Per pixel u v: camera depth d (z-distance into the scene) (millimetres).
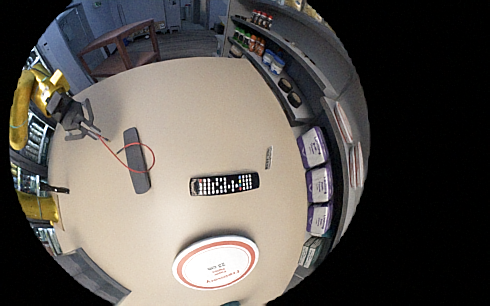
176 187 280
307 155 412
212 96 387
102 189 271
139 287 112
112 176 289
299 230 178
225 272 137
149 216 249
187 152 314
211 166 298
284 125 340
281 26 410
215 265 152
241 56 934
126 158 291
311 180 361
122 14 1408
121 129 348
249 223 230
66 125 166
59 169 286
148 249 205
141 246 208
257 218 233
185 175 291
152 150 318
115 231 220
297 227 187
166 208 258
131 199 265
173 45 1932
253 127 338
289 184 259
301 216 202
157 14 1806
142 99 393
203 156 309
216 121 348
